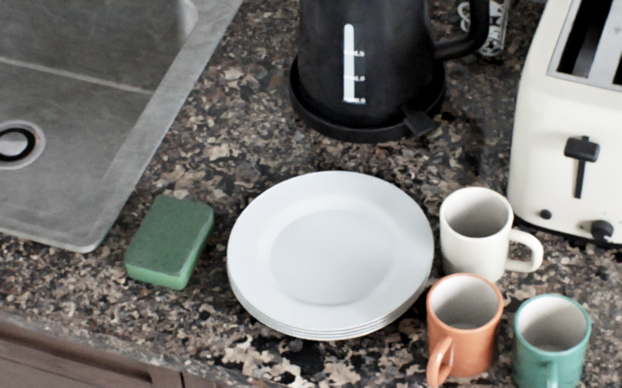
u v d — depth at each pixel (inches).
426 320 58.90
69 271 61.44
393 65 63.06
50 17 76.69
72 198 73.15
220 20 71.08
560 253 60.82
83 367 65.11
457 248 58.09
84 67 78.38
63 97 77.93
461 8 68.82
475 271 58.84
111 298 60.39
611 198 58.39
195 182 64.41
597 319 58.50
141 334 59.11
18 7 77.01
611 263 60.33
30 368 66.95
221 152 65.52
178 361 58.66
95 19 75.63
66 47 77.82
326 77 63.96
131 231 62.73
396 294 58.11
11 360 67.13
